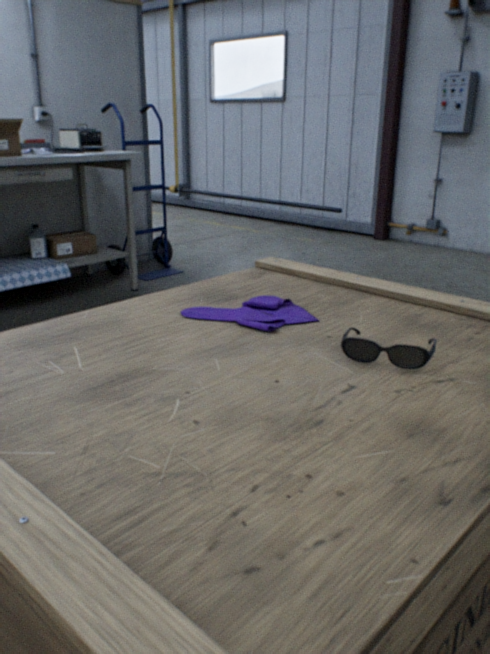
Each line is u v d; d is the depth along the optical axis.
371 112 5.576
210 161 7.244
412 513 0.609
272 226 6.373
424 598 0.535
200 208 7.522
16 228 3.924
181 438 0.749
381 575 0.526
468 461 0.702
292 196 6.485
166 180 7.917
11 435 0.754
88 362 0.979
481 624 0.814
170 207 7.684
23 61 3.697
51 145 3.965
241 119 6.721
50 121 3.920
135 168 4.506
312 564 0.538
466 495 0.638
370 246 5.400
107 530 0.581
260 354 1.016
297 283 1.455
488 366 0.972
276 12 6.045
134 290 3.967
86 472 0.676
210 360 0.990
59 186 4.079
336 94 5.791
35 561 0.515
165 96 7.526
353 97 5.663
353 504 0.622
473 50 4.780
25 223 3.962
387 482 0.660
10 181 3.147
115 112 3.994
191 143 7.402
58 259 3.771
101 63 4.091
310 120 6.078
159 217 6.909
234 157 6.948
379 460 0.703
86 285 4.099
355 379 0.921
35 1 3.664
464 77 4.749
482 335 1.111
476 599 0.757
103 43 4.066
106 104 4.195
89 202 4.283
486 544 0.655
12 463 0.693
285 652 0.450
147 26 7.441
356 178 5.865
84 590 0.484
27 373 0.936
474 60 4.793
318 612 0.486
